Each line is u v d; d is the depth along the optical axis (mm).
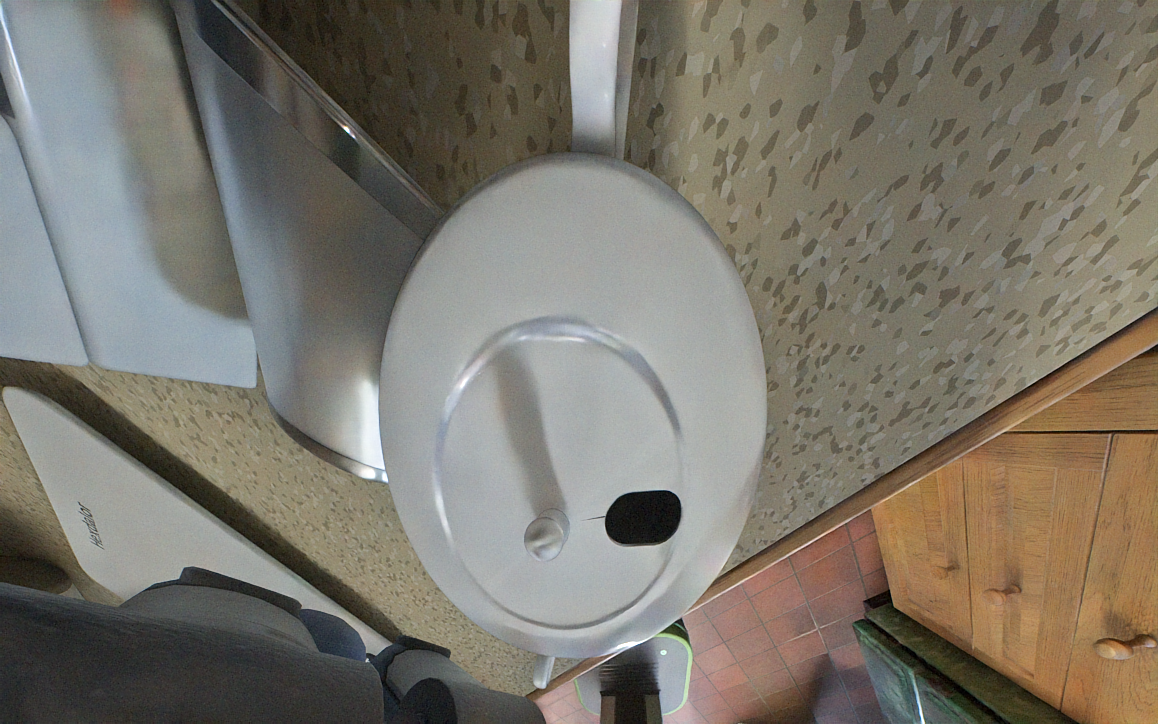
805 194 71
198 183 69
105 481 147
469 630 201
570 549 76
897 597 794
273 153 52
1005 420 92
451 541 80
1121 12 54
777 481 113
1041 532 395
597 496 66
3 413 148
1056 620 436
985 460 402
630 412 55
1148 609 333
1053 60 58
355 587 191
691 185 73
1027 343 81
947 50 58
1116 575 342
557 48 65
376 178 55
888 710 1051
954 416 93
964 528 490
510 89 69
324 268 62
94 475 146
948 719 675
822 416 98
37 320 65
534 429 59
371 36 67
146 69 56
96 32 51
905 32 58
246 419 130
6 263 58
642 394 53
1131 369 254
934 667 702
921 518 564
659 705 1039
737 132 68
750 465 57
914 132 64
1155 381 247
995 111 62
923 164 67
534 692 240
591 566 78
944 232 72
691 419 53
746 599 1019
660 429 56
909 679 765
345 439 88
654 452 59
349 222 58
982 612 556
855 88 62
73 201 59
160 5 53
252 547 163
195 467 151
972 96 61
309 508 156
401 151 77
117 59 53
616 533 132
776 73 63
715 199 74
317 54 70
